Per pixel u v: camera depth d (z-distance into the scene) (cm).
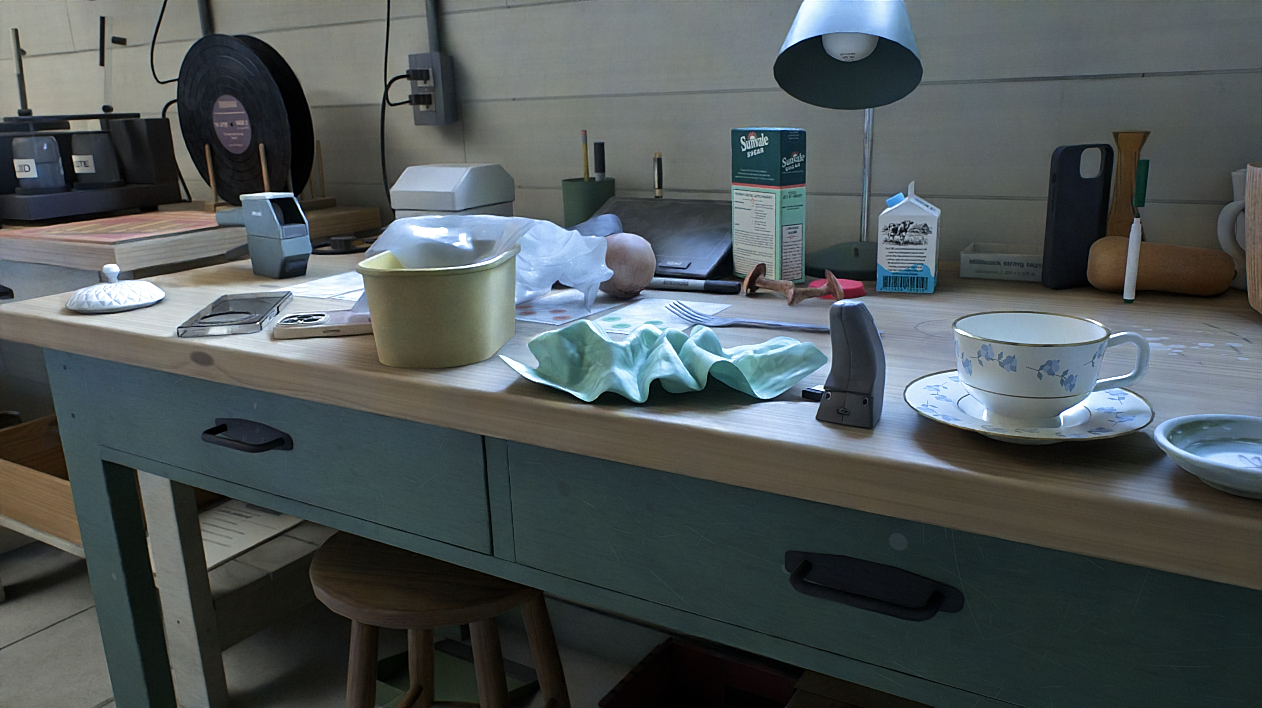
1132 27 105.5
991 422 57.4
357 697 113.5
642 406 67.8
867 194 117.5
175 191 179.6
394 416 79.0
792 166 104.6
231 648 178.5
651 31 136.8
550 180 152.7
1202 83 103.3
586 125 146.5
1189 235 107.5
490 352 82.3
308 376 83.7
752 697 155.2
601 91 143.6
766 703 153.9
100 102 213.2
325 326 91.8
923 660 62.7
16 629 187.9
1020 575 57.8
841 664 66.4
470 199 137.6
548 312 98.9
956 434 60.1
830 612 65.6
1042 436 54.2
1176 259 94.3
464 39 155.0
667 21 135.1
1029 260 105.4
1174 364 73.3
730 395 69.6
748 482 62.1
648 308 99.1
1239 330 82.5
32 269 152.1
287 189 169.7
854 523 63.0
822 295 98.1
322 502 93.3
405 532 88.0
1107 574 55.1
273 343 90.2
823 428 62.1
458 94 158.4
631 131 142.6
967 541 59.1
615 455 67.5
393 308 78.5
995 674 60.3
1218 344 78.4
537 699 159.9
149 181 176.9
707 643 158.4
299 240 123.7
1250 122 101.9
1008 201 116.8
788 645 68.4
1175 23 103.3
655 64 137.8
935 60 117.3
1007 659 59.6
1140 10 104.7
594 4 140.7
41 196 159.5
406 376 77.5
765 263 108.5
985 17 113.2
